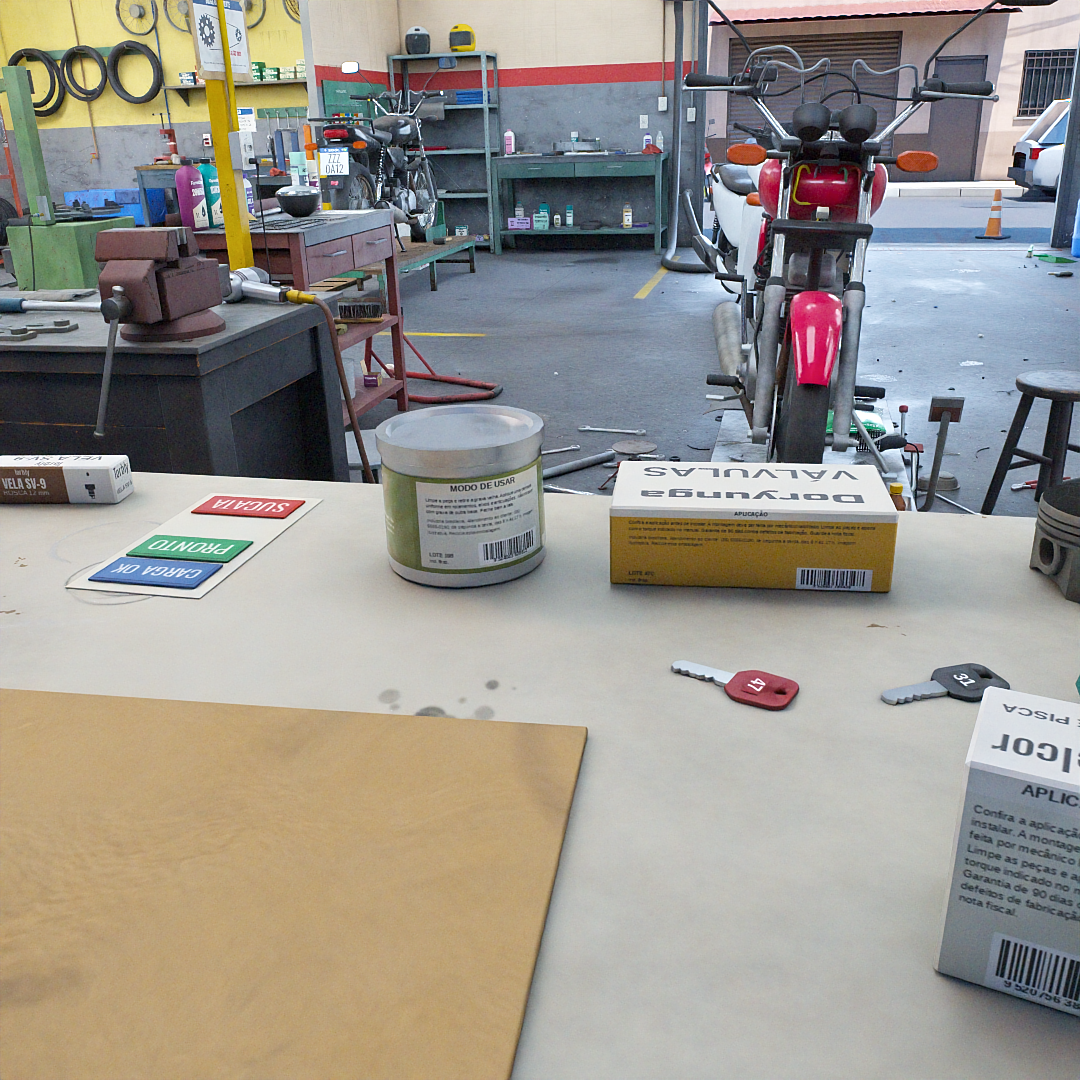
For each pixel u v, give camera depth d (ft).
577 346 18.672
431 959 0.876
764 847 1.017
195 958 0.884
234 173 10.807
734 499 1.567
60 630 1.514
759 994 0.846
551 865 0.983
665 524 1.554
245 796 1.100
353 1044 0.796
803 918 0.925
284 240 11.318
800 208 8.139
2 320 6.678
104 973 0.870
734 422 11.950
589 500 1.965
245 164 10.726
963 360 16.747
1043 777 0.758
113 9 33.930
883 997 0.838
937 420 9.172
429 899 0.945
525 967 0.864
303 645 1.447
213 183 11.864
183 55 33.978
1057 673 1.311
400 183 24.932
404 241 27.346
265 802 1.089
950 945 0.843
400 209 24.649
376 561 1.720
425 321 21.554
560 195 32.894
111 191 34.766
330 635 1.474
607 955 0.892
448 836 1.028
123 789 1.117
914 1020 0.816
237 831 1.045
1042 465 10.414
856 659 1.362
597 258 30.584
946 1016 0.818
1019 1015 0.816
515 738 1.189
